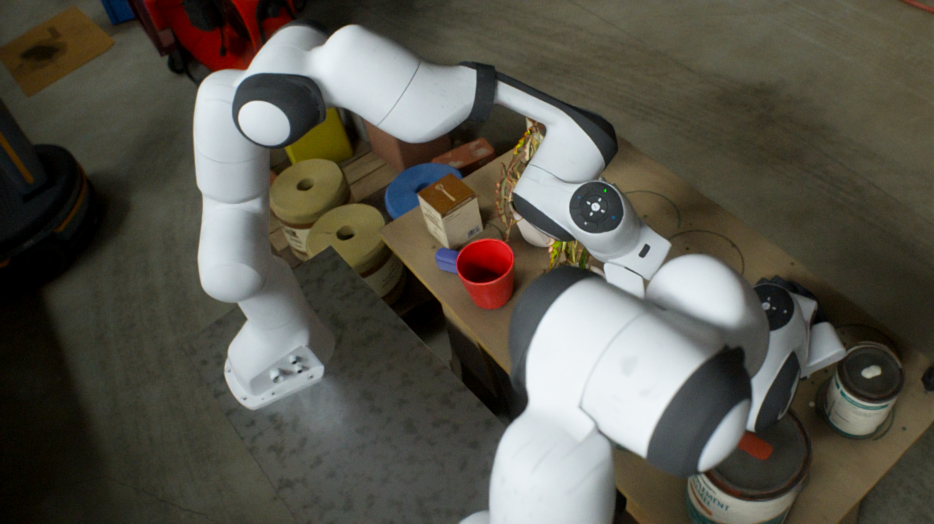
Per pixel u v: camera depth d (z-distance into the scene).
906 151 2.600
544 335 0.626
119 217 2.899
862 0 3.242
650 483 1.187
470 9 3.527
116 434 2.241
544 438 0.601
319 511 1.255
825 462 1.166
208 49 3.299
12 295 2.699
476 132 2.937
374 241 2.128
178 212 2.867
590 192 1.005
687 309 0.645
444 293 1.490
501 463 0.612
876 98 2.801
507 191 1.649
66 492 2.123
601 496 0.606
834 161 2.610
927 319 2.145
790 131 2.737
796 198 2.520
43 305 2.642
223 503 2.054
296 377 1.426
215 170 1.068
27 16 4.273
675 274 0.667
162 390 2.331
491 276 1.491
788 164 2.627
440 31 3.434
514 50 3.263
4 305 2.670
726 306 0.644
